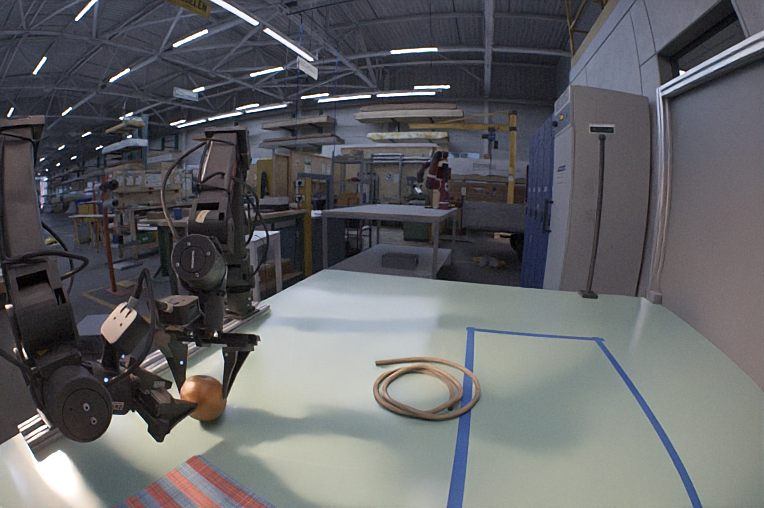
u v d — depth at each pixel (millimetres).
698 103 593
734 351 447
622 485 264
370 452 374
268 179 7909
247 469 326
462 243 7077
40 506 139
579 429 385
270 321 775
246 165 644
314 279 1157
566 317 813
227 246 460
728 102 439
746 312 423
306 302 921
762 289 367
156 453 317
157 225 3601
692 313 676
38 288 191
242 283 706
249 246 1875
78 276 3626
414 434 408
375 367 587
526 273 3226
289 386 512
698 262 668
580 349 628
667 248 858
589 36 2231
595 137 1512
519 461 343
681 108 698
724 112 470
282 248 3995
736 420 272
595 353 603
